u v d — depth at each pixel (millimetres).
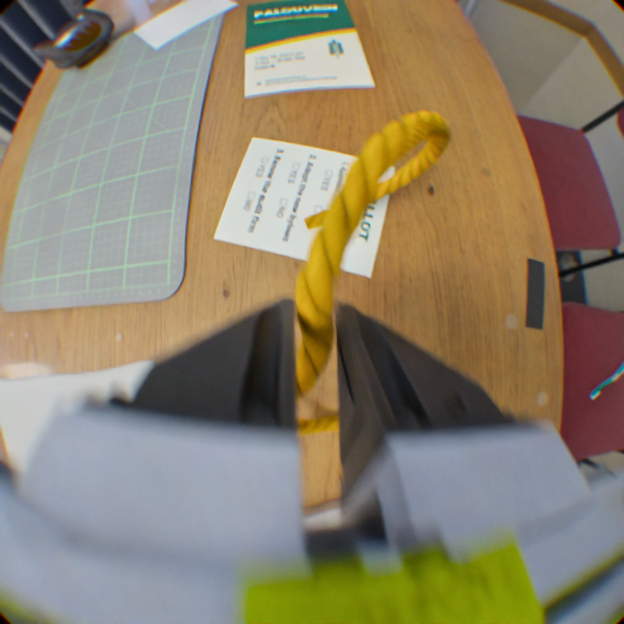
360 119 243
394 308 229
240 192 238
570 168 508
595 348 476
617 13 349
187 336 231
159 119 246
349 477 61
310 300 83
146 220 236
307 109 245
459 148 240
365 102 245
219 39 259
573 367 479
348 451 68
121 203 239
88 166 244
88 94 255
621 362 470
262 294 232
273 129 244
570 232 502
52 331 234
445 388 60
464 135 241
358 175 76
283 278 233
